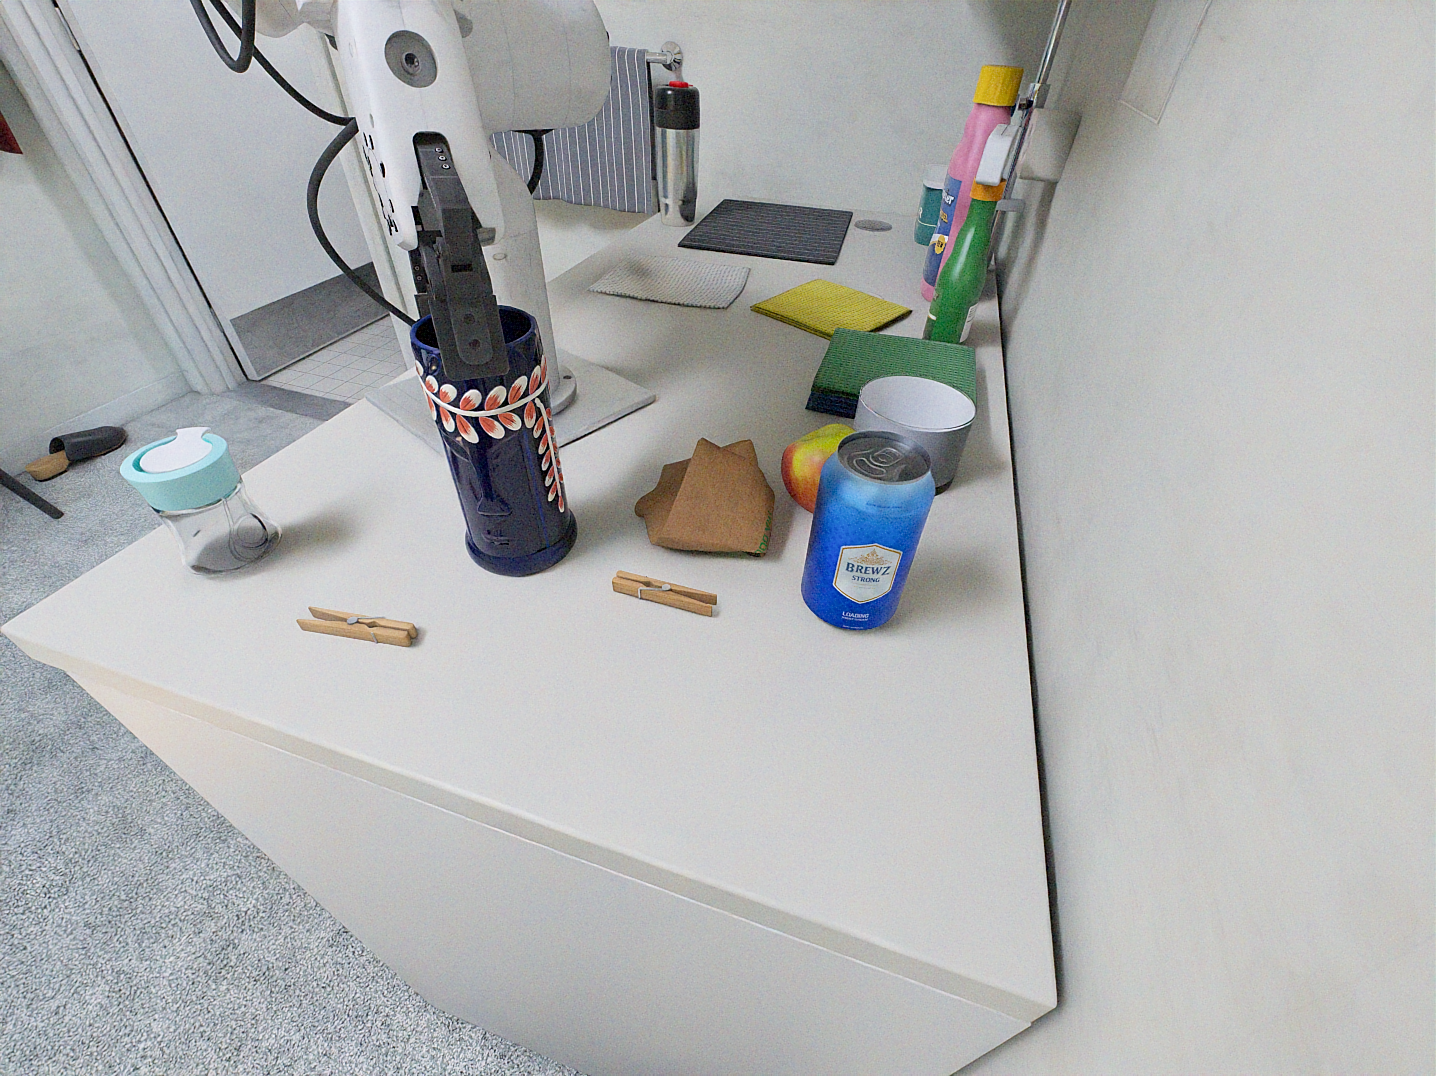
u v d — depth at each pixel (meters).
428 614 0.401
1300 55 0.261
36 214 1.831
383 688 0.357
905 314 0.822
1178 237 0.341
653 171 1.308
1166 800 0.232
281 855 0.560
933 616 0.417
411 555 0.441
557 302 0.812
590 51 0.440
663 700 0.359
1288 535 0.201
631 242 1.023
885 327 0.794
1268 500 0.214
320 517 0.469
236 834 1.141
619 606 0.413
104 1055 0.902
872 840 0.303
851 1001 0.330
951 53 1.093
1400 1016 0.132
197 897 1.060
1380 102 0.205
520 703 0.353
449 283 0.291
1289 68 0.267
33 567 1.625
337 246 2.606
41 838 1.122
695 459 0.440
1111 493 0.350
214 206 2.123
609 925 0.380
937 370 0.633
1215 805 0.205
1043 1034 0.283
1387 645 0.156
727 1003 0.411
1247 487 0.228
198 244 2.102
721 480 0.442
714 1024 0.461
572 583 0.427
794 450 0.466
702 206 1.221
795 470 0.460
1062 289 0.571
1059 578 0.401
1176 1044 0.197
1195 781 0.218
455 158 0.282
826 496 0.349
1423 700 0.144
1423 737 0.142
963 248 0.676
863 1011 0.335
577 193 1.365
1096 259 0.486
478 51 0.406
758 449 0.565
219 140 2.092
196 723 0.376
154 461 0.376
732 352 0.718
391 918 0.592
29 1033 0.917
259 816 0.486
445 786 0.316
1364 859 0.149
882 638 0.401
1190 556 0.255
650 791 0.317
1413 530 0.156
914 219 1.211
